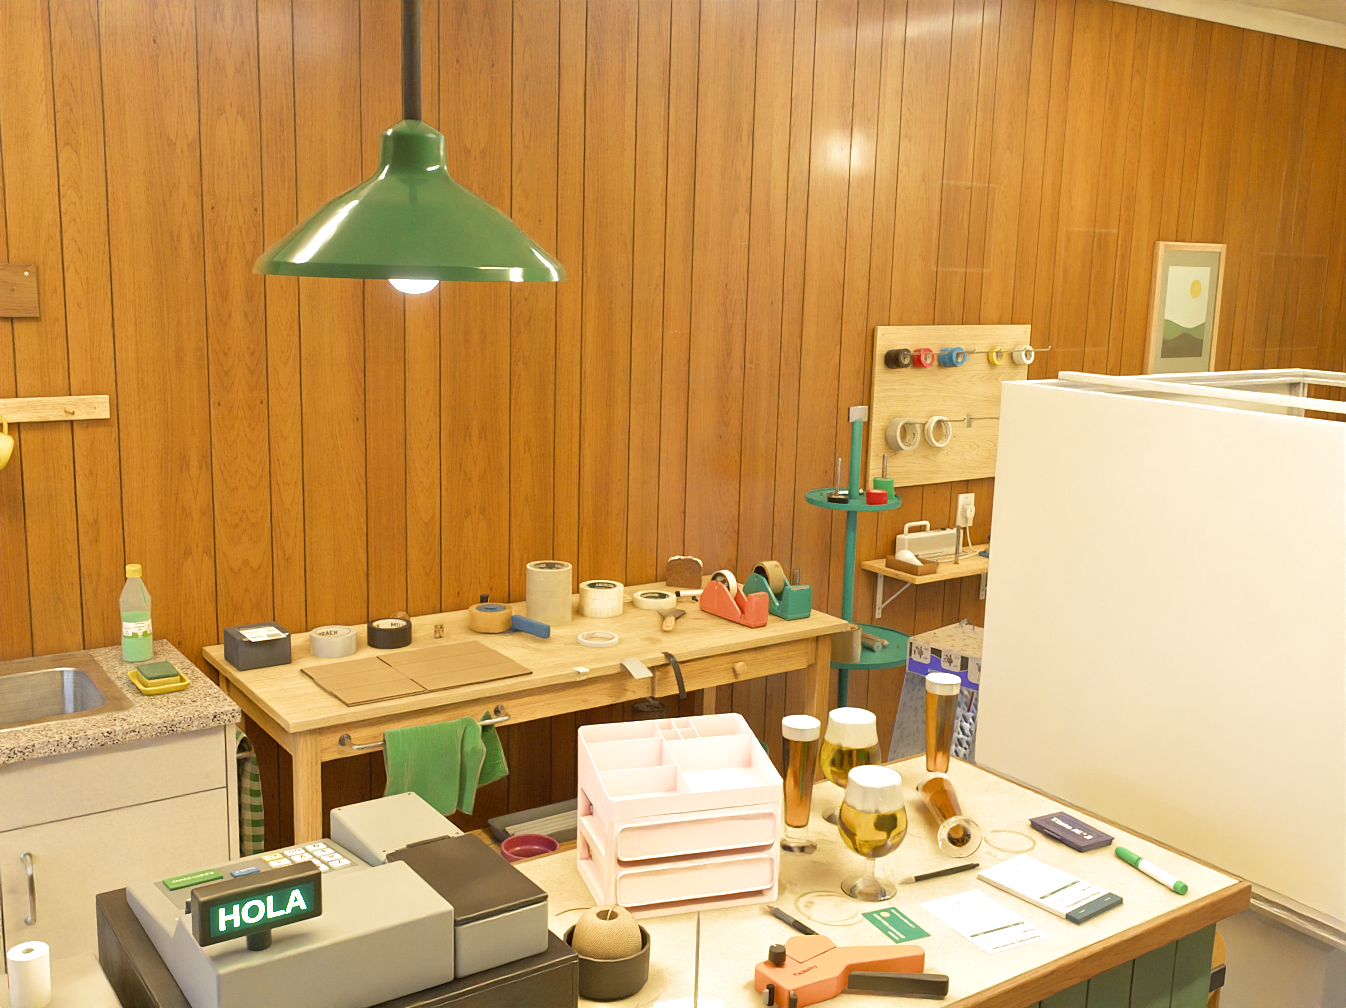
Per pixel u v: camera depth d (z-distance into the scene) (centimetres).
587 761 185.5
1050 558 263.6
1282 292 550.4
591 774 183.6
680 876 180.0
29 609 293.4
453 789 287.6
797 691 430.4
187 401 305.0
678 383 383.1
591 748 187.0
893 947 167.7
